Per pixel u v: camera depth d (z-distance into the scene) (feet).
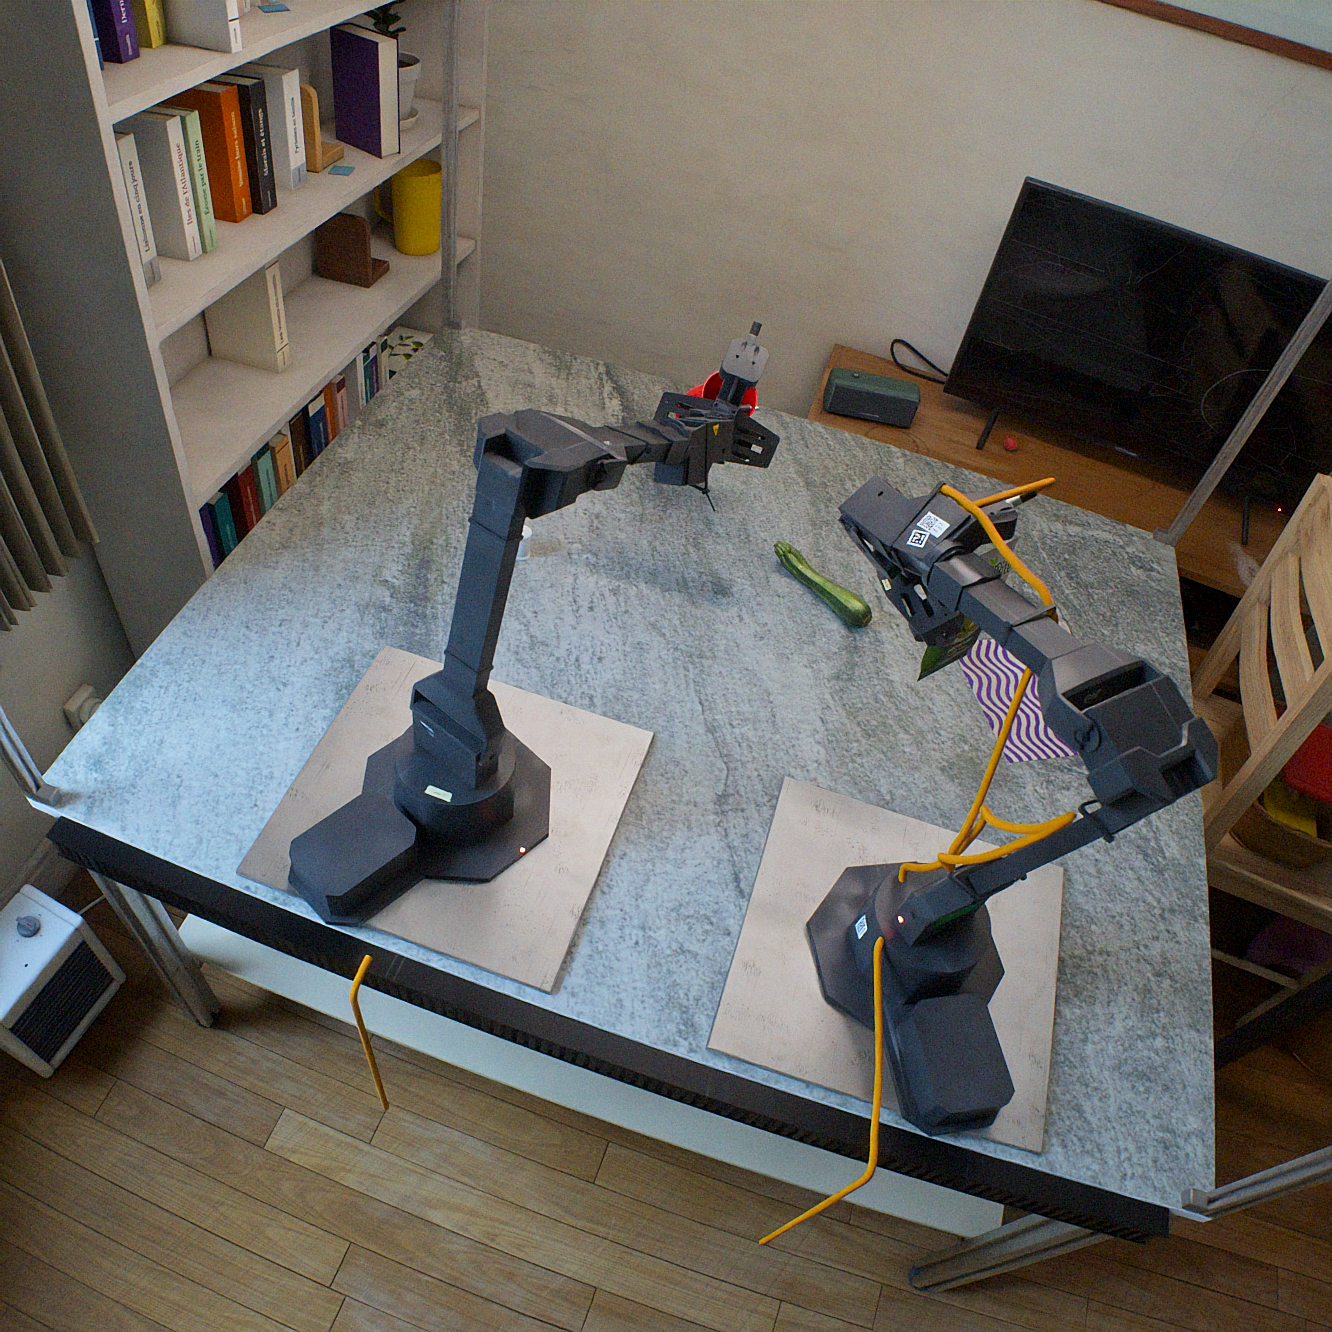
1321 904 4.668
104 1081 4.922
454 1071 5.208
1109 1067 3.098
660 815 3.574
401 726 3.669
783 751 3.818
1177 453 5.455
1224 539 5.479
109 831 3.282
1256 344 4.806
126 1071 4.974
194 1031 5.167
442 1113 5.055
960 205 5.401
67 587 4.857
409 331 6.997
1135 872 3.619
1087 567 4.778
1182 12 4.201
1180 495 5.712
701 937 3.281
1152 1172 2.873
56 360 3.905
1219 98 4.456
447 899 3.243
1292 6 4.022
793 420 5.279
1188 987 3.316
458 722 3.054
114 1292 4.278
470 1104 5.103
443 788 3.199
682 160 5.783
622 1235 4.748
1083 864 3.620
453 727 3.121
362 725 3.653
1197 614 6.108
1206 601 6.209
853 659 4.173
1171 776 2.100
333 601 4.072
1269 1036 4.916
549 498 2.537
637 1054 3.012
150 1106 4.877
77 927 4.647
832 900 3.355
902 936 3.023
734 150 5.627
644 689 3.943
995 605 2.396
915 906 2.877
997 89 4.844
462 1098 5.119
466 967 3.127
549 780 3.551
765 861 3.463
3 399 3.395
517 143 6.037
